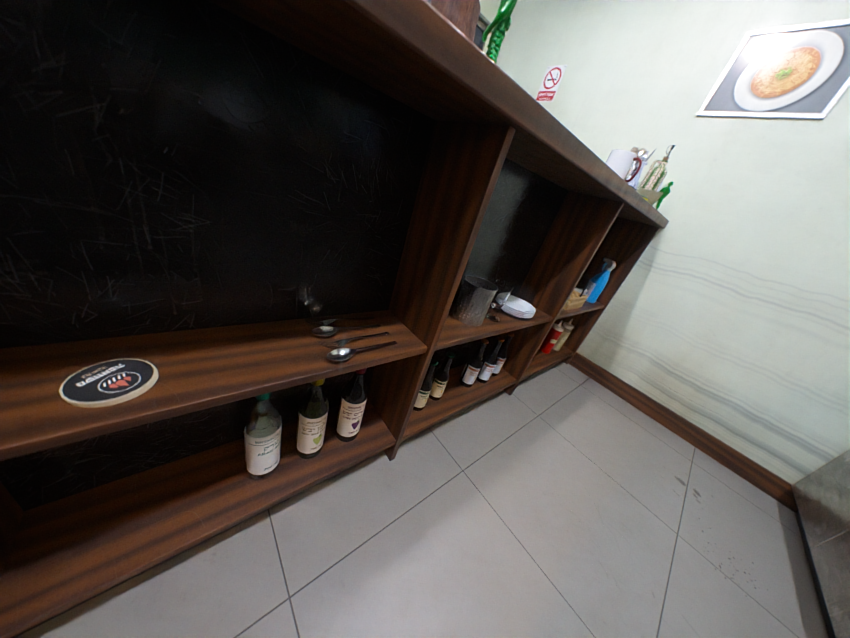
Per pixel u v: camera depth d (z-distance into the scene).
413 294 0.738
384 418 0.930
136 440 0.585
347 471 0.864
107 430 0.351
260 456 0.630
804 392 1.211
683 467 1.320
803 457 1.230
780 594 0.898
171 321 0.508
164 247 0.447
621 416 1.559
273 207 0.512
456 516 0.835
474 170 0.546
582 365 1.895
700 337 1.445
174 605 0.541
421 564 0.707
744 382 1.343
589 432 1.357
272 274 0.576
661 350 1.573
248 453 0.628
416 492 0.865
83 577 0.474
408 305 0.761
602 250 1.711
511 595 0.702
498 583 0.716
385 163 0.598
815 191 1.140
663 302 1.545
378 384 0.939
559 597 0.726
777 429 1.279
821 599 0.910
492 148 0.510
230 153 0.436
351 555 0.684
